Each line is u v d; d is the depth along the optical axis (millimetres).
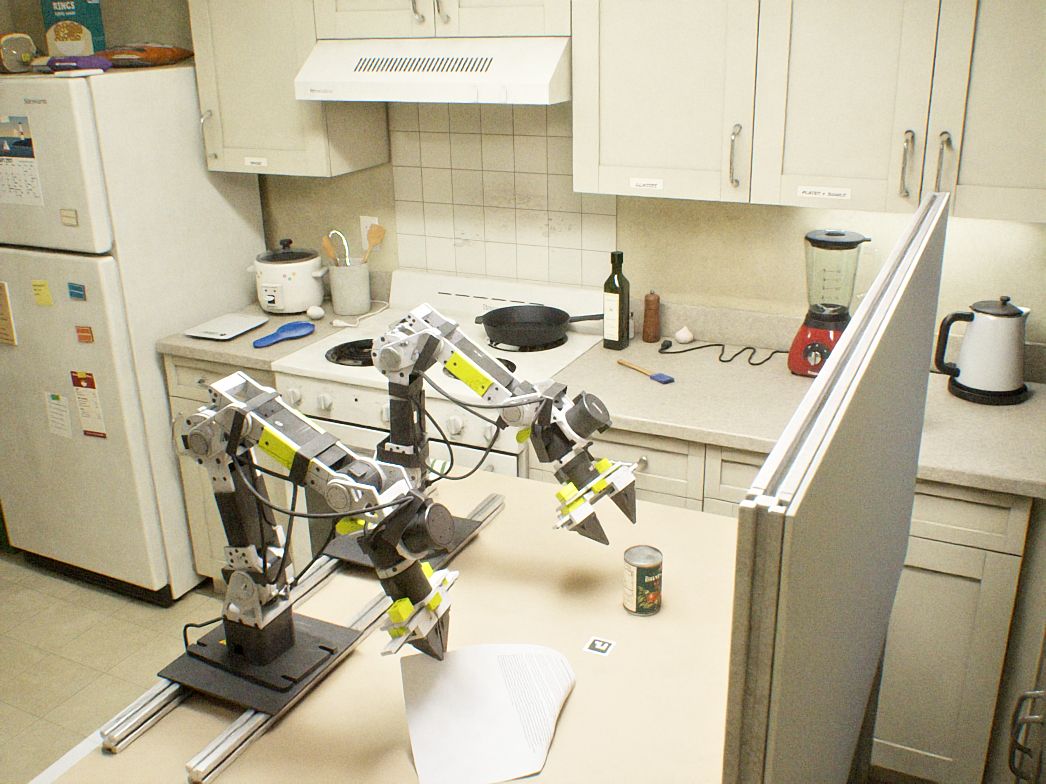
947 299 2575
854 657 1174
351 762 1406
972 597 2171
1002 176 2139
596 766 1389
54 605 3338
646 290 2942
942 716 2293
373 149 3097
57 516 3331
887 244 2598
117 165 2851
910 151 2198
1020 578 2123
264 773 1388
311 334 3036
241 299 3391
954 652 2230
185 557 3317
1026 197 2124
